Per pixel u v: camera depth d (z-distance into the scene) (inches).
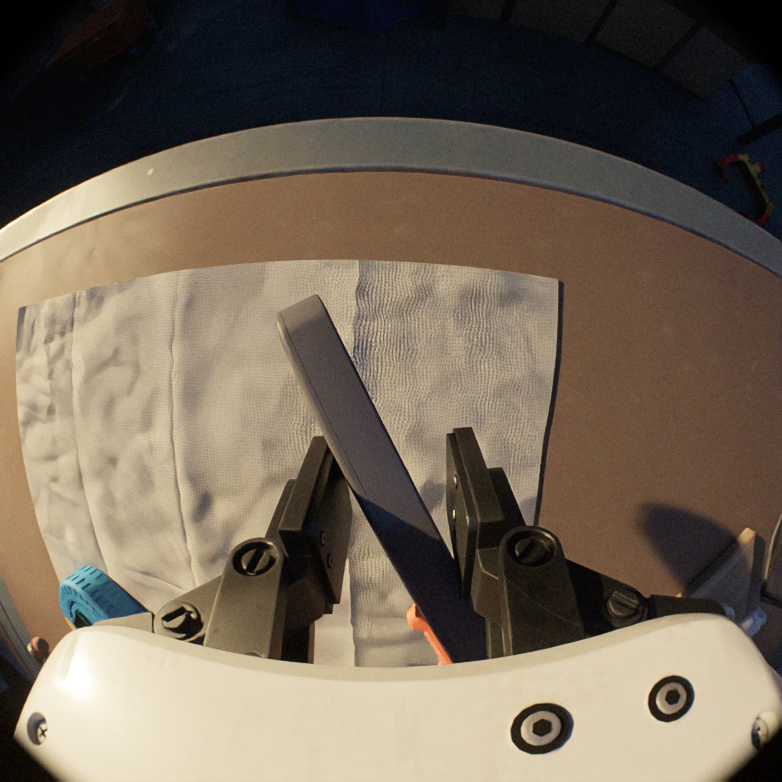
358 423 3.34
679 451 6.50
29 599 7.49
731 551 6.50
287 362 6.37
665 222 6.08
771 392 6.31
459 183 6.03
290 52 36.43
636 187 5.95
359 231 6.15
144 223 6.12
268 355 6.36
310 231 6.16
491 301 6.22
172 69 36.13
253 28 35.39
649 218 5.98
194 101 37.31
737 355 6.24
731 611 6.12
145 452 6.58
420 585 3.17
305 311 3.50
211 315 6.29
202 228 6.14
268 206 6.10
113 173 5.98
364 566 6.74
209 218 6.12
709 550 6.79
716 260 6.01
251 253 6.20
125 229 6.12
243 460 6.56
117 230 6.12
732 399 6.35
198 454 6.52
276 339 6.33
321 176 6.04
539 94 37.00
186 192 6.16
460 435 3.65
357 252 6.19
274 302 6.26
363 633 6.93
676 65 29.56
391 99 37.68
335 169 6.09
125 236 6.14
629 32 27.56
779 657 8.06
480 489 2.82
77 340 6.34
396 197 6.08
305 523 2.65
